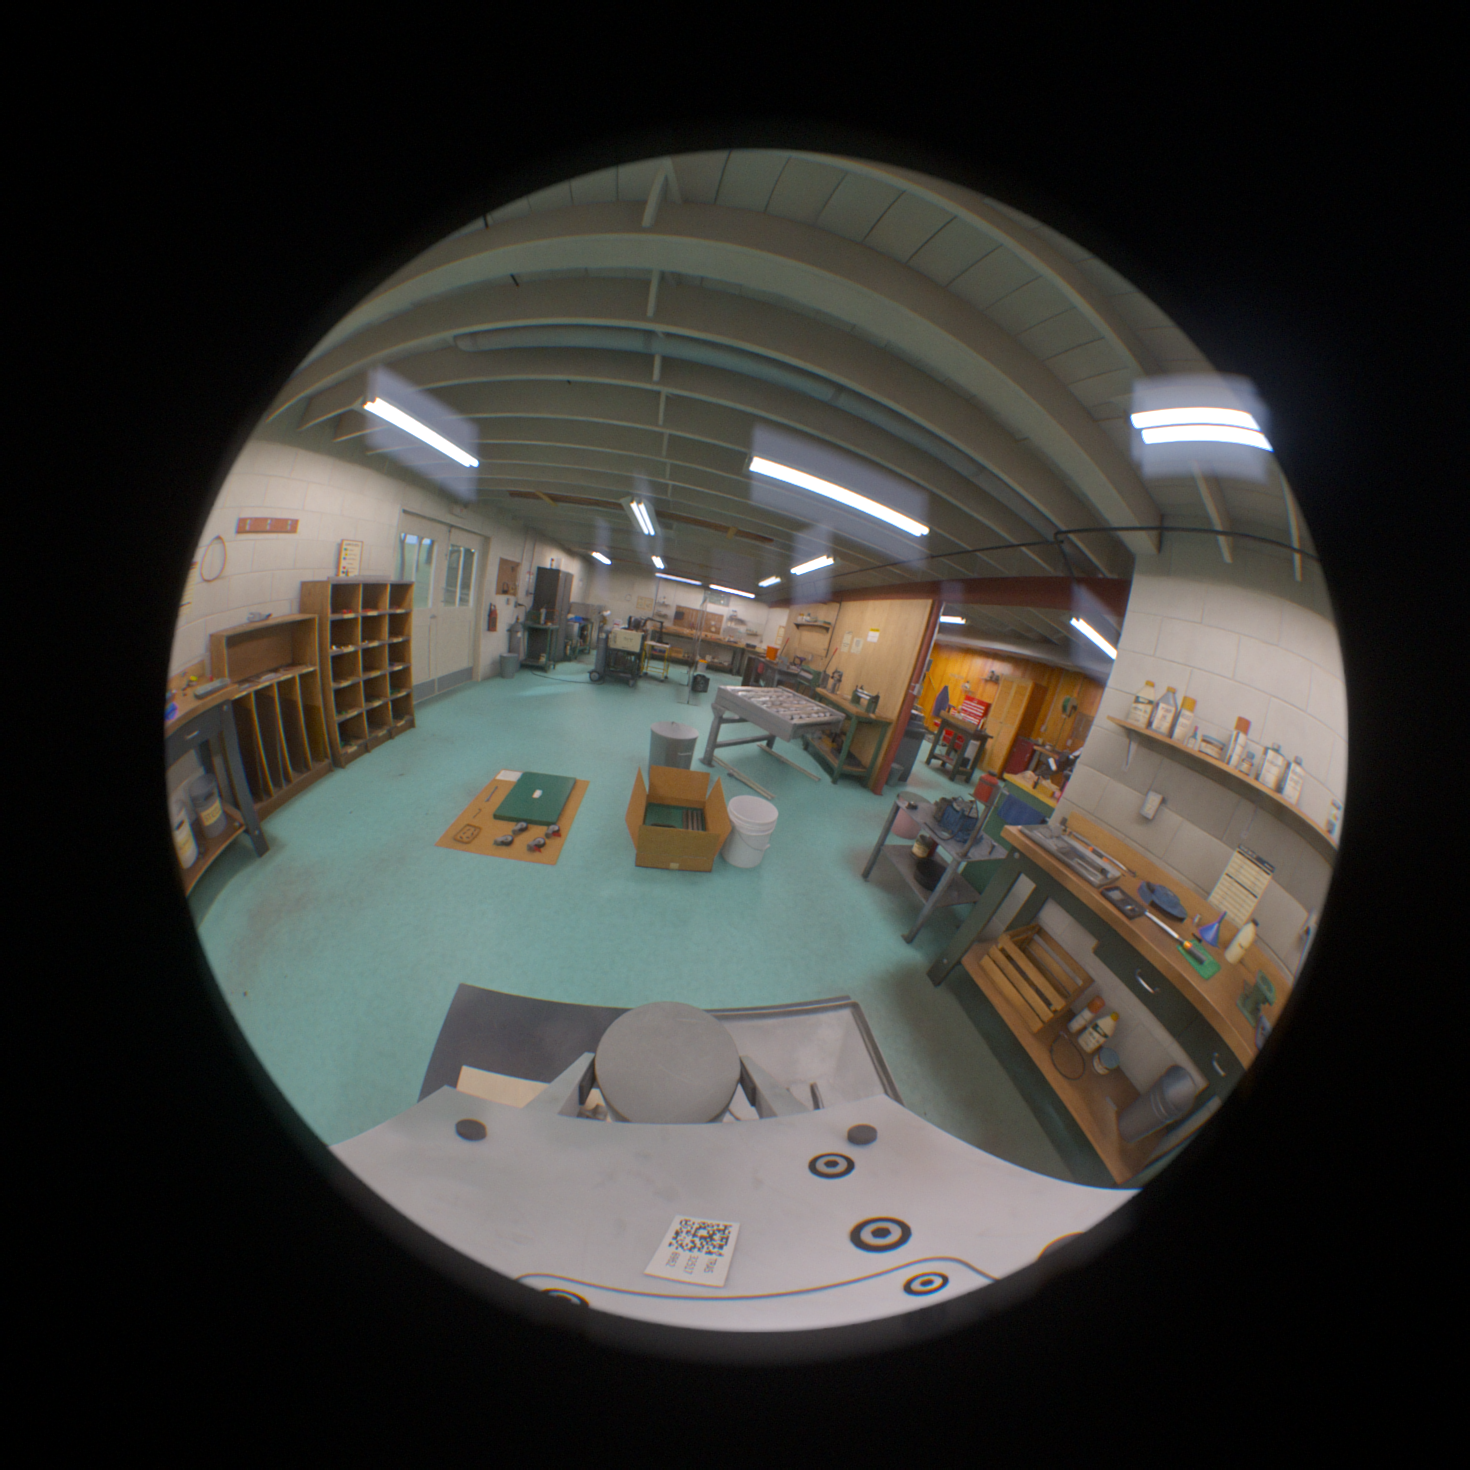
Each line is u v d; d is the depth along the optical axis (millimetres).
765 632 9898
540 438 1507
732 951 1395
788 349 747
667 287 569
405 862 1186
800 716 2964
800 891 1889
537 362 824
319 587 1071
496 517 3312
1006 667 6111
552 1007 341
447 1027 250
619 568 8406
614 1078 90
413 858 1231
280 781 940
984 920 1204
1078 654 3122
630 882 1639
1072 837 1205
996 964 1246
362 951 707
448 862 1317
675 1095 89
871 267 376
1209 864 622
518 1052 268
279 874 650
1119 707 1137
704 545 4107
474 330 471
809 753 4410
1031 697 5099
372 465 1214
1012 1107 715
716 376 1030
